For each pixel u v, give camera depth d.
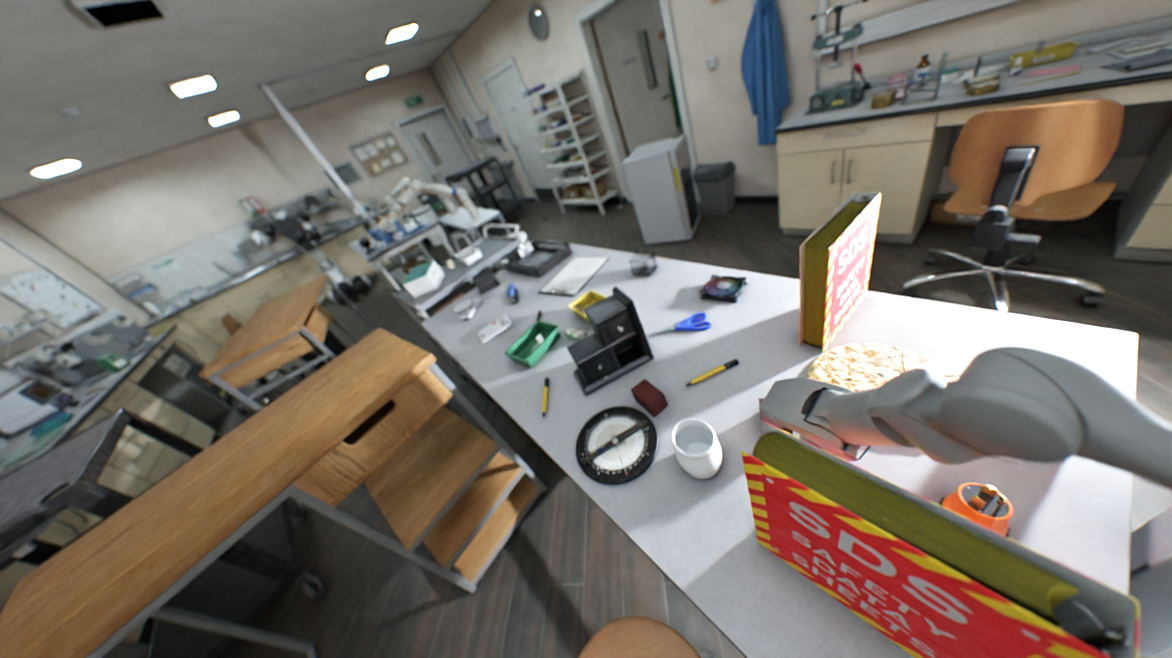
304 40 3.010
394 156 5.992
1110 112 1.011
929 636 0.364
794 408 0.478
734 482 0.654
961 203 1.516
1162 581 0.416
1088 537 0.455
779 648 0.468
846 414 0.390
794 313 0.947
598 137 4.178
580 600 1.220
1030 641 0.261
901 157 1.839
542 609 1.236
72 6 1.643
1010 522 0.490
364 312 4.530
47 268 3.687
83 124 2.853
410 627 1.334
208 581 1.610
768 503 0.441
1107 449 0.216
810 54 2.314
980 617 0.285
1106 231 1.709
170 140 4.168
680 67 2.971
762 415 0.691
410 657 1.254
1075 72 1.398
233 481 0.901
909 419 0.307
